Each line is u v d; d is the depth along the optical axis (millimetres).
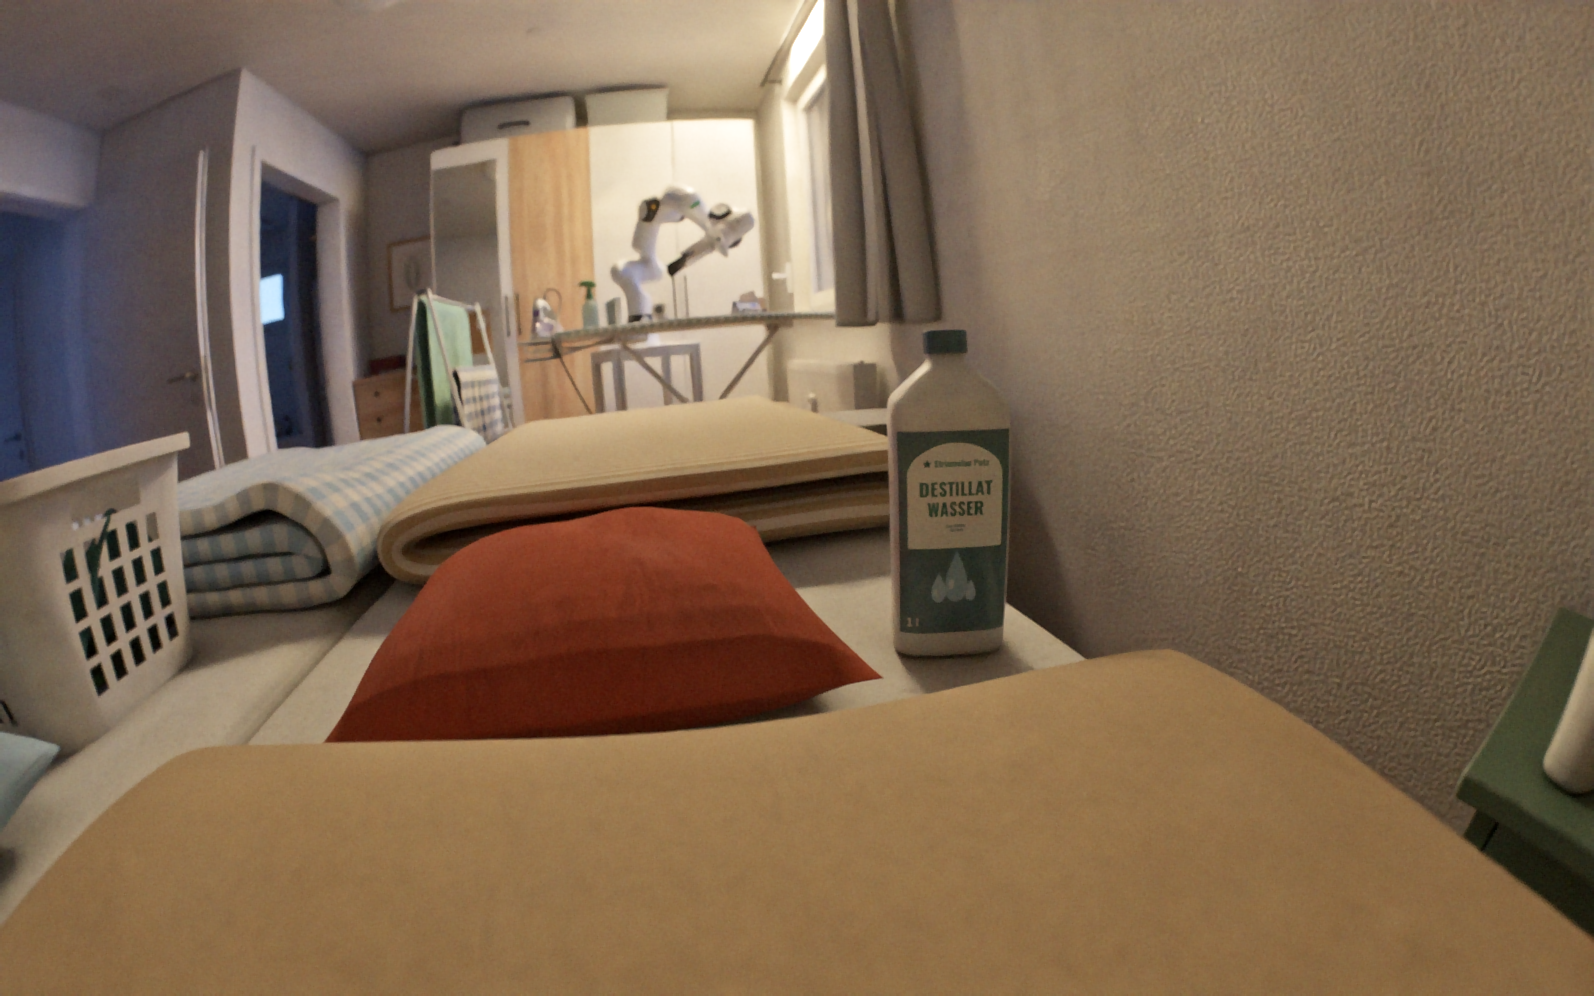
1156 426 942
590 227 2946
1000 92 1169
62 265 1338
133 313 1508
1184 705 195
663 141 2923
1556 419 279
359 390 2977
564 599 386
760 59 2781
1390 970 62
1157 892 109
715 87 3113
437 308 1655
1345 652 587
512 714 331
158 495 419
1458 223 352
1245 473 759
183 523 556
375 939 98
